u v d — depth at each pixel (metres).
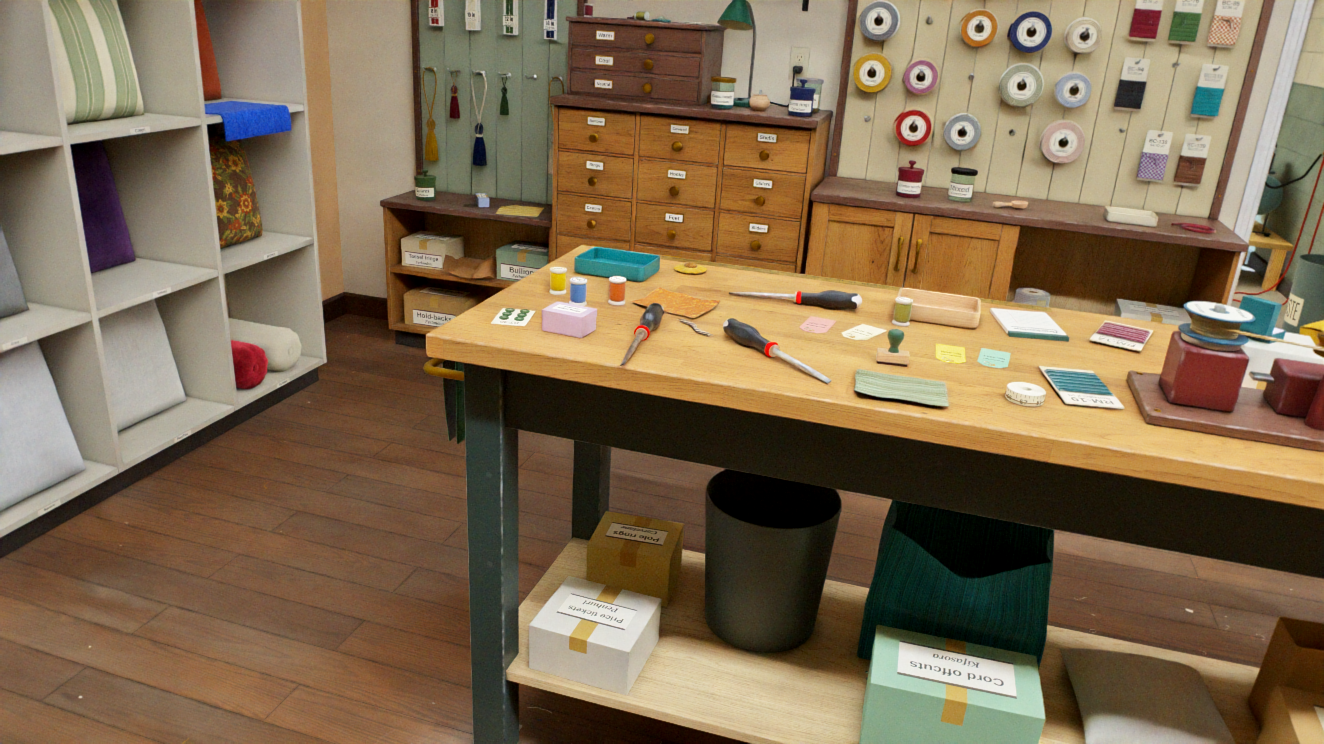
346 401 3.455
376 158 4.069
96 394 2.611
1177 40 2.968
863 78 3.253
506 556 1.705
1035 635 1.735
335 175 4.151
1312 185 5.553
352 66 3.953
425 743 1.906
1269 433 1.288
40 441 2.473
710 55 3.301
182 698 1.978
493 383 1.567
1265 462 1.235
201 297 3.006
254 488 2.824
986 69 3.193
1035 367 1.531
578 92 3.396
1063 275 3.387
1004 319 1.742
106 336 2.792
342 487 2.862
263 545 2.541
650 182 3.359
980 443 1.306
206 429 3.070
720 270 1.979
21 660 2.051
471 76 3.767
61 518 2.569
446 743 1.910
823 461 1.453
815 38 3.381
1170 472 1.243
